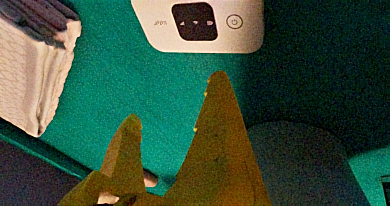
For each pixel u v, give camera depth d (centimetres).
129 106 33.2
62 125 49.6
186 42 18.8
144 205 5.4
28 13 20.0
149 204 5.4
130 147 12.3
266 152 21.8
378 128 21.5
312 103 21.5
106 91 31.8
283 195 17.6
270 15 16.1
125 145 12.1
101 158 61.5
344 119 21.9
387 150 23.5
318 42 16.5
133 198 5.9
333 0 14.1
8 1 19.6
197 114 29.3
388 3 13.4
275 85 21.2
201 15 16.3
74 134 52.0
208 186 5.5
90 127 45.2
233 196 5.2
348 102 20.1
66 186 170.0
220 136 7.0
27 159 152.0
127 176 10.4
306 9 15.0
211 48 18.5
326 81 19.0
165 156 45.0
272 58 18.9
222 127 7.3
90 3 20.2
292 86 20.6
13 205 143.8
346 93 19.4
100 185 8.4
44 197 157.7
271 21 16.4
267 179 19.0
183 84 25.3
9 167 144.0
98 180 8.5
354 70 17.4
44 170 159.4
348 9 14.2
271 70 19.9
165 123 33.9
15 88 29.4
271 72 20.1
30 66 23.6
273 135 23.5
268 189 18.3
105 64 26.8
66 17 21.4
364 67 17.0
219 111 8.1
